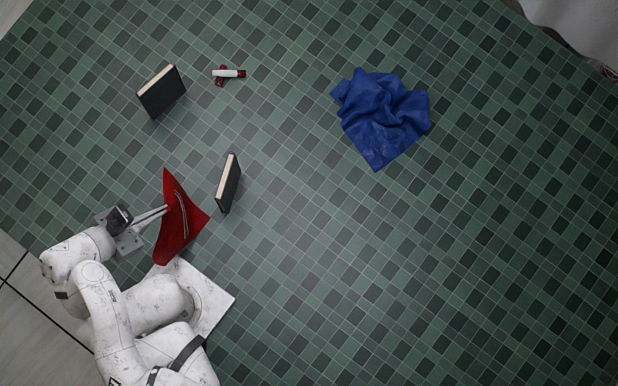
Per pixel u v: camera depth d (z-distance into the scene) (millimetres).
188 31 2262
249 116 2225
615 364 2121
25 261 2904
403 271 2161
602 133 2214
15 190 2198
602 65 2348
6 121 2227
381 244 2172
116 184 2199
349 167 2203
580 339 2131
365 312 2146
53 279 1765
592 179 2195
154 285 1834
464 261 2164
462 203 2187
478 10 2267
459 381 2118
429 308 2146
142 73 2245
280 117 2224
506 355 2127
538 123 2218
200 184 2198
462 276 2158
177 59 2250
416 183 2195
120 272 2164
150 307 1822
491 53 2248
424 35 2257
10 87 2242
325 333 2138
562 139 2212
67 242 1791
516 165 2201
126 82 2241
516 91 2232
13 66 2251
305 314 2146
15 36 2264
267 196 2192
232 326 2142
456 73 2240
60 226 2183
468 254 2167
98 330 1683
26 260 2904
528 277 2157
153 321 1834
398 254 2168
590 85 2234
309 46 2253
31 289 2889
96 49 2256
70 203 2192
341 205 2188
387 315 2144
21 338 2863
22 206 2192
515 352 2128
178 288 1846
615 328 2135
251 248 2172
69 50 2256
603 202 2185
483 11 2267
